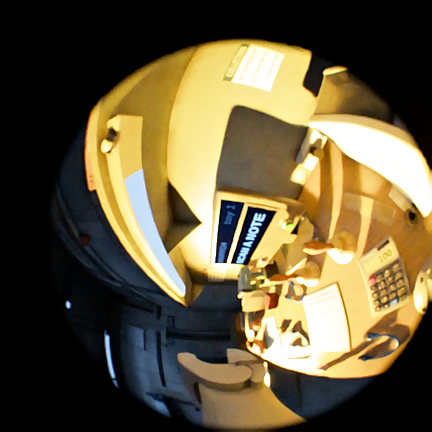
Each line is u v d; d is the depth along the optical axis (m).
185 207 0.379
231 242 0.311
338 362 0.085
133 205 0.122
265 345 0.456
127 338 1.193
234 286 1.162
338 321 0.164
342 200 0.214
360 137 0.054
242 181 0.339
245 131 0.221
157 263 0.237
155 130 0.124
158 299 1.792
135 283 1.054
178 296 0.474
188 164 0.269
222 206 0.223
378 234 0.118
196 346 2.098
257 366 0.061
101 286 1.496
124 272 0.796
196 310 2.952
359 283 0.148
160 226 0.295
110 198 0.083
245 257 0.374
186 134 0.200
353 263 0.176
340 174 0.206
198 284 0.948
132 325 1.630
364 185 0.142
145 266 0.209
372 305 0.091
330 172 0.239
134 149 0.082
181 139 0.207
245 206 0.229
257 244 0.329
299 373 0.674
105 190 0.068
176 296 0.442
